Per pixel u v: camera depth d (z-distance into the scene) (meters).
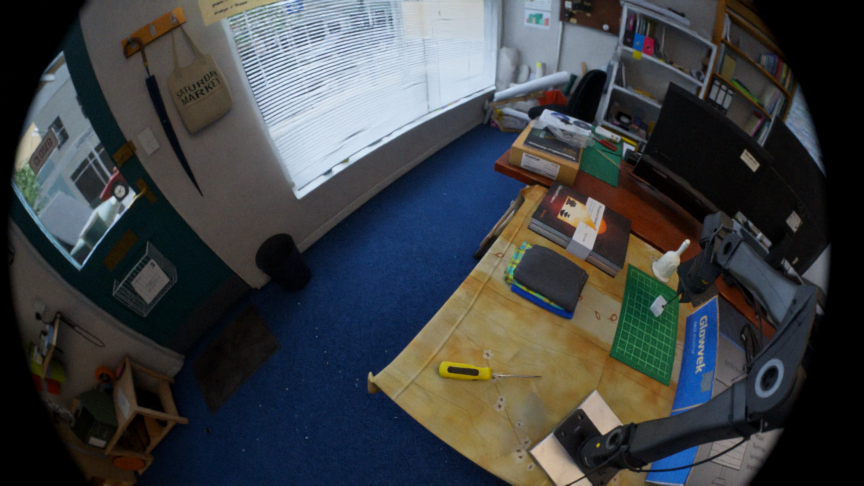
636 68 1.357
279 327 1.282
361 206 1.893
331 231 1.749
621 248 0.520
